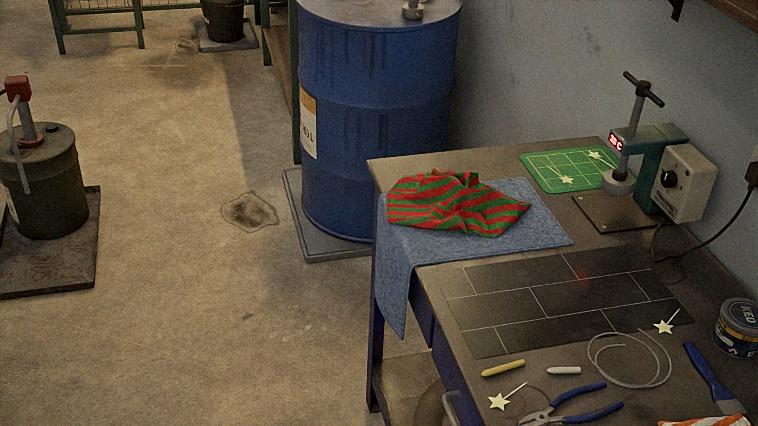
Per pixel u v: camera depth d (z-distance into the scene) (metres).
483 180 1.758
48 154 2.715
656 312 1.411
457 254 1.526
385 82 2.486
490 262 1.515
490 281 1.466
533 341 1.339
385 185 1.727
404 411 2.054
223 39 4.386
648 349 1.334
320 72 2.548
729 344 1.318
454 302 1.414
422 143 2.688
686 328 1.380
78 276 2.713
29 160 2.679
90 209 3.042
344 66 2.476
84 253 2.818
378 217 1.706
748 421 1.179
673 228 1.630
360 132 2.602
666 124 1.593
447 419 2.037
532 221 1.626
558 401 1.218
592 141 1.922
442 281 1.461
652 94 1.460
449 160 1.824
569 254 1.543
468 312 1.393
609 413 1.207
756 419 1.216
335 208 2.830
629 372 1.288
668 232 1.618
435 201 1.668
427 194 1.662
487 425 1.188
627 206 1.678
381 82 2.486
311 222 2.966
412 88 2.527
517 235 1.584
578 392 1.237
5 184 2.746
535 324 1.374
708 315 1.411
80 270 2.740
